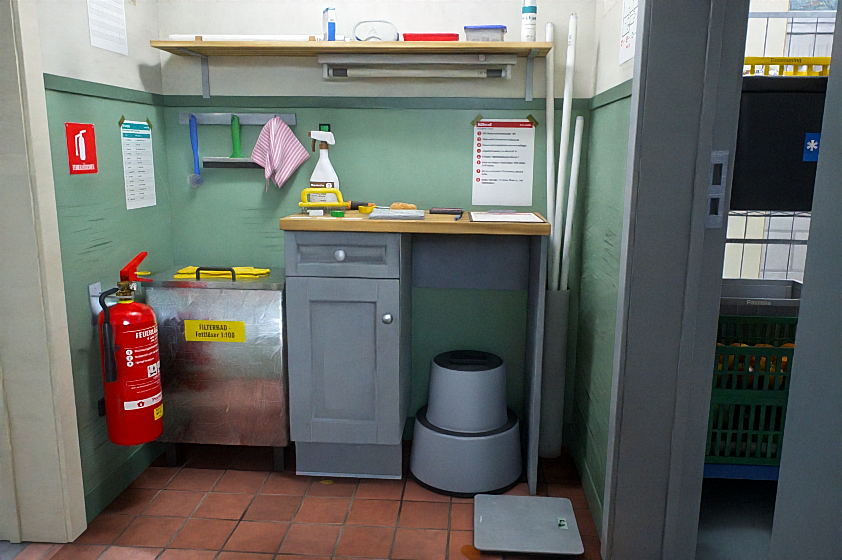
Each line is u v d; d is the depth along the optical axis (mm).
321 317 2100
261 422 2244
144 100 2233
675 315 1636
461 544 1886
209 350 2206
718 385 2016
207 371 2221
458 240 2388
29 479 1839
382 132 2351
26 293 1734
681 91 1534
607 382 1888
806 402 534
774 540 584
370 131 2353
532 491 2159
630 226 1607
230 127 2382
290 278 2079
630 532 1755
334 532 1938
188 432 2268
